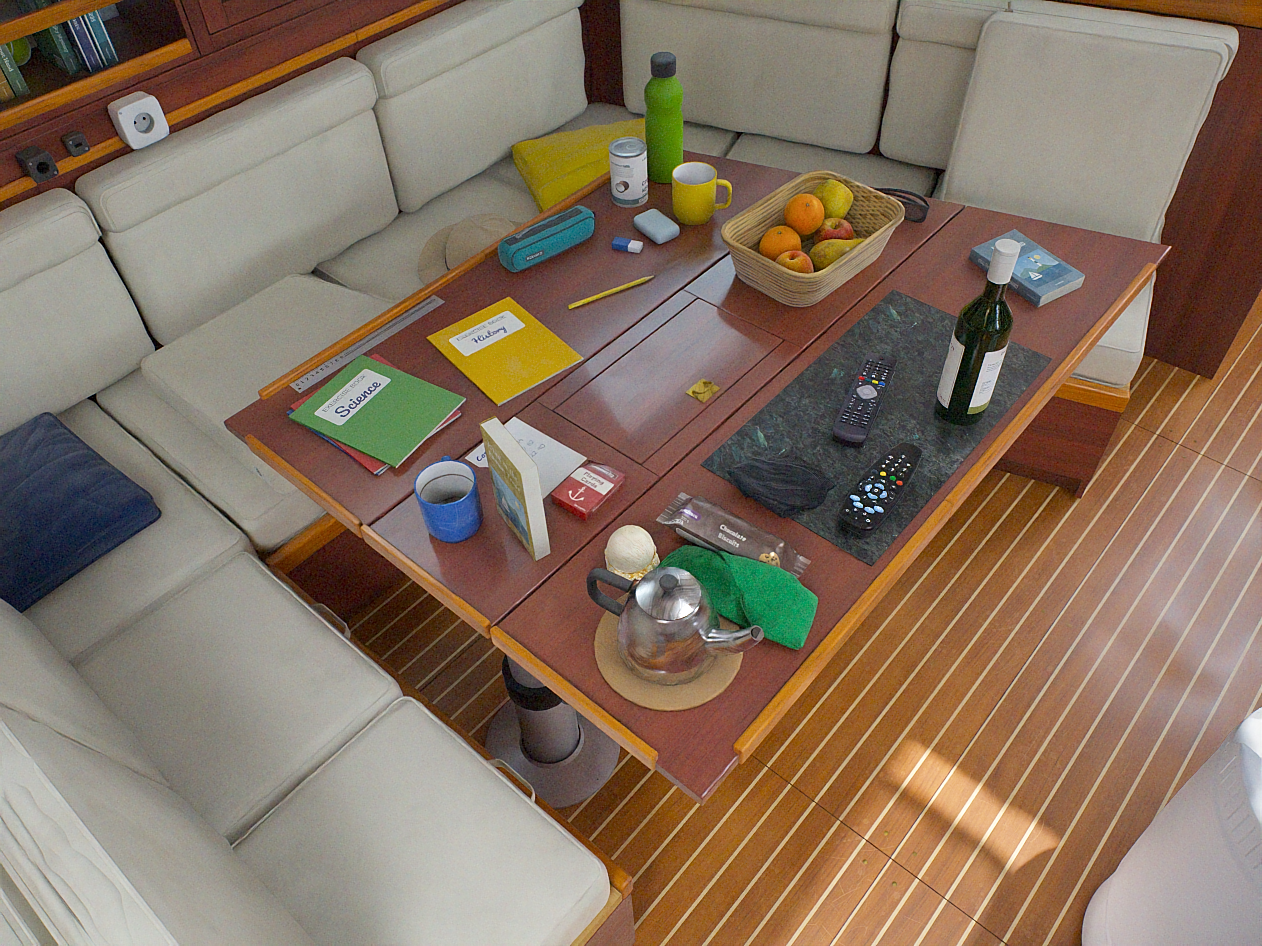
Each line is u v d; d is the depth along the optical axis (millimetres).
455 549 1365
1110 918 1531
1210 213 2325
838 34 2319
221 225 2009
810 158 2538
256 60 1994
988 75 2120
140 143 1845
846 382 1564
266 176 2038
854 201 1804
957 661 2042
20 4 1800
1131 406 2525
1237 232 2316
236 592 1671
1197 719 1937
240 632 1614
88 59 1827
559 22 2465
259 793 1434
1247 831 1161
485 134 2441
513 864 1344
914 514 1378
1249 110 2143
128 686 1552
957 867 1760
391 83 2152
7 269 1722
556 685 1209
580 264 1804
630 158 1847
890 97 2386
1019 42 2063
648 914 1723
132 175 1826
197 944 907
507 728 1955
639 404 1548
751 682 1211
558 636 1265
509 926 1291
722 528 1302
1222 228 2331
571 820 1842
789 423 1506
